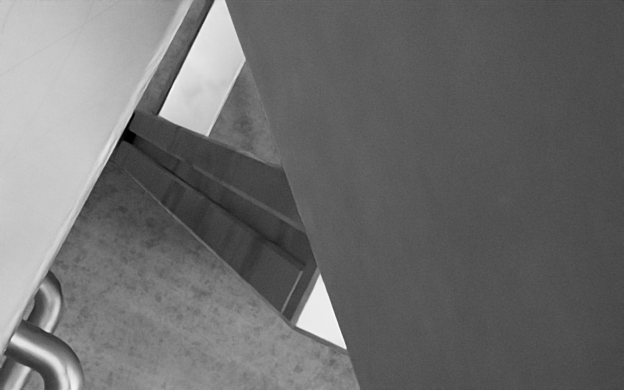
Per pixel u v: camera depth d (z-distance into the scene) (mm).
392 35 110
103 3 299
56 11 297
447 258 109
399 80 111
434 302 114
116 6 299
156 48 301
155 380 1177
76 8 298
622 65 78
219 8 1026
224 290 1181
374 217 124
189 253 1174
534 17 87
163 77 1161
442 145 105
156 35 301
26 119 298
